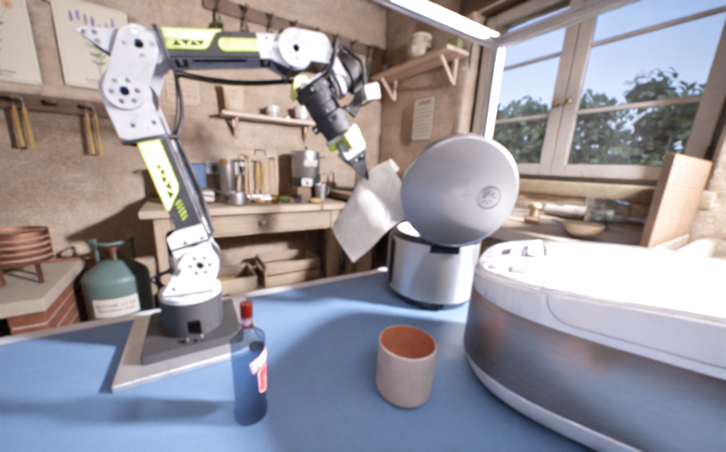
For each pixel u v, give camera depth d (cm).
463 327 56.8
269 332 52.3
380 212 57.7
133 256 164.3
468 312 41.5
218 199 181.5
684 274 28.9
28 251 123.8
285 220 173.0
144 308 161.1
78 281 157.7
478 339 37.6
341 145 49.4
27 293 120.5
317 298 66.3
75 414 34.1
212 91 183.3
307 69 51.0
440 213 51.7
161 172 40.3
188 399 37.0
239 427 33.4
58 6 140.3
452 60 182.0
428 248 59.2
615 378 27.3
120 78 36.0
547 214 133.6
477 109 182.3
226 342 46.6
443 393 39.8
